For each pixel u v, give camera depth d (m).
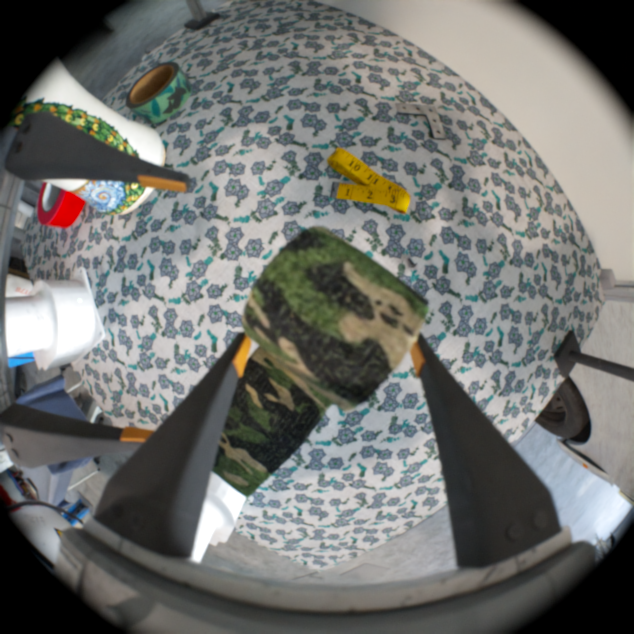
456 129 0.234
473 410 0.058
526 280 0.255
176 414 0.060
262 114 0.237
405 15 0.163
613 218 0.170
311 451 0.283
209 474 0.056
